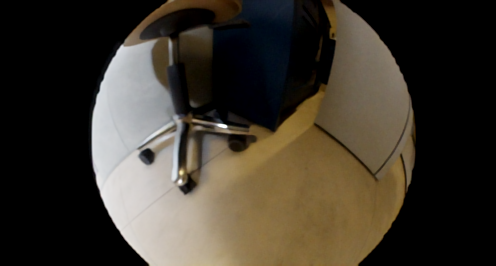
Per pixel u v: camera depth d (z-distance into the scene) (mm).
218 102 429
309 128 497
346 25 142
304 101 761
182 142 232
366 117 278
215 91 540
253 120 473
